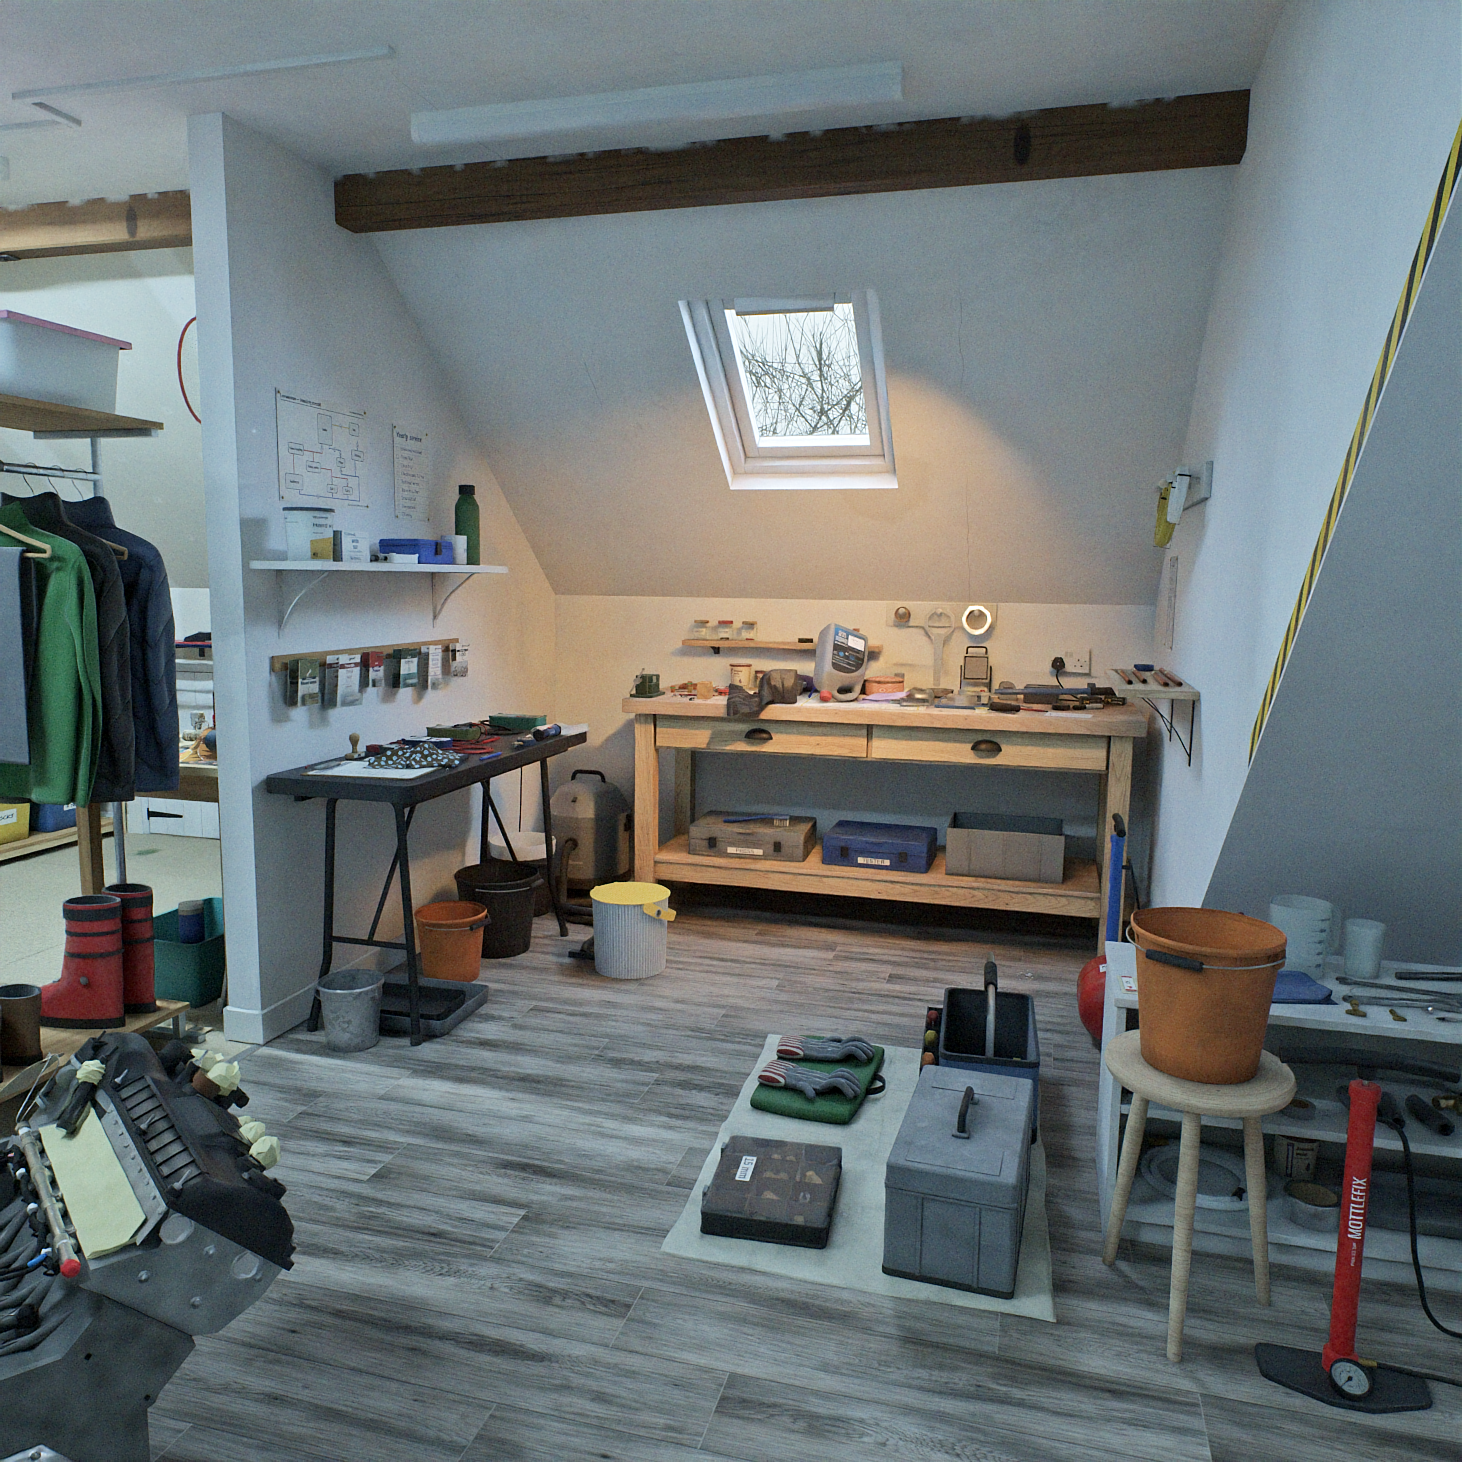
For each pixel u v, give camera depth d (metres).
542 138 2.918
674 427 3.838
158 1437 1.687
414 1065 2.972
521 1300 2.016
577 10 2.255
